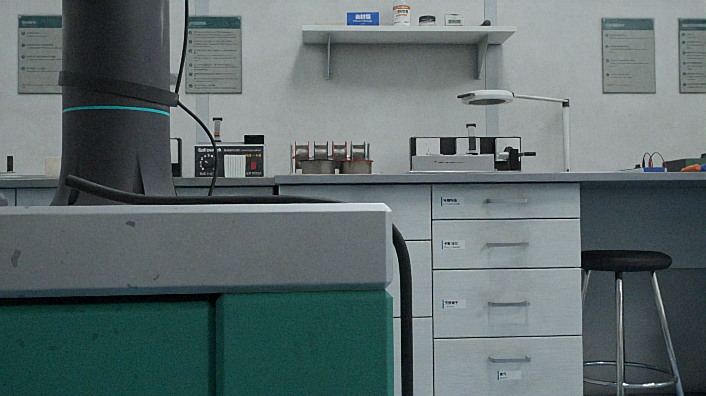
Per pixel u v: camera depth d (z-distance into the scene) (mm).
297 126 2785
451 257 2084
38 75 2729
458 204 2089
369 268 129
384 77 2808
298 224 128
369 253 129
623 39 2863
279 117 2781
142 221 125
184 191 2144
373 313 129
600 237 2790
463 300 2083
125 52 800
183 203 268
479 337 2096
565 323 2099
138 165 804
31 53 2729
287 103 2784
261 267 127
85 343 125
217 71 2768
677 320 2853
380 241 129
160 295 139
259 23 2785
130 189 793
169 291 126
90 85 792
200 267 126
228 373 126
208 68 2766
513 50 2840
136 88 802
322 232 128
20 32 2728
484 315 2086
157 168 823
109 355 125
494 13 2837
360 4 2810
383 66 2809
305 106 2788
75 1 803
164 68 843
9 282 122
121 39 799
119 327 126
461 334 2081
